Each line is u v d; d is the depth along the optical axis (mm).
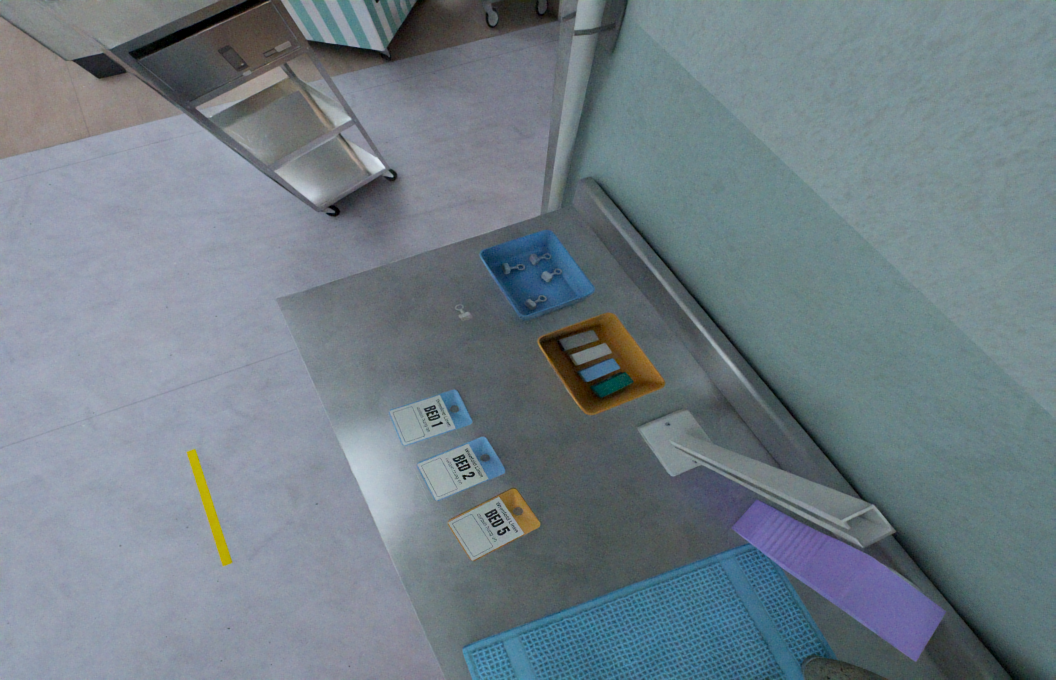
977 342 160
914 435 216
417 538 324
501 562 318
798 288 231
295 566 1036
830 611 309
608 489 338
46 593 1011
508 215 1417
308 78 1641
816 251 205
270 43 798
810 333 243
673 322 370
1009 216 129
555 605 309
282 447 1138
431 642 300
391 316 391
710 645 298
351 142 1378
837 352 232
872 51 137
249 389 1195
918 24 123
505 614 306
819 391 267
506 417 358
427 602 309
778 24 159
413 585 312
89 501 1085
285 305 394
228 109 1067
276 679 954
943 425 196
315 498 1093
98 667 960
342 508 1085
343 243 1372
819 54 152
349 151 1364
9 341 1240
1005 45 110
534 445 350
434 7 1800
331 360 375
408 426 352
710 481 341
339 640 982
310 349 378
